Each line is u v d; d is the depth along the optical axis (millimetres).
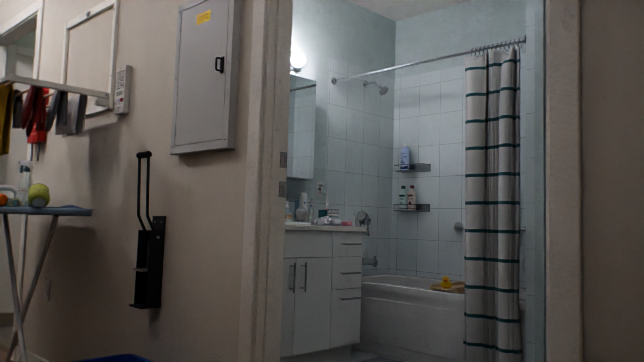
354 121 4456
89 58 2946
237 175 1965
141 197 2432
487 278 3211
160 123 2371
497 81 3276
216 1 2089
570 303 1130
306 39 4117
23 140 4423
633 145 1087
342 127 4354
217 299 1985
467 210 3306
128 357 2295
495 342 3139
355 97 4475
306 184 4060
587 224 1134
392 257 4701
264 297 1850
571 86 1165
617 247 1092
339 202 4298
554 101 1187
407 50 4773
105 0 2826
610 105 1123
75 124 2671
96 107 2796
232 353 1900
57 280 2994
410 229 4597
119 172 2597
